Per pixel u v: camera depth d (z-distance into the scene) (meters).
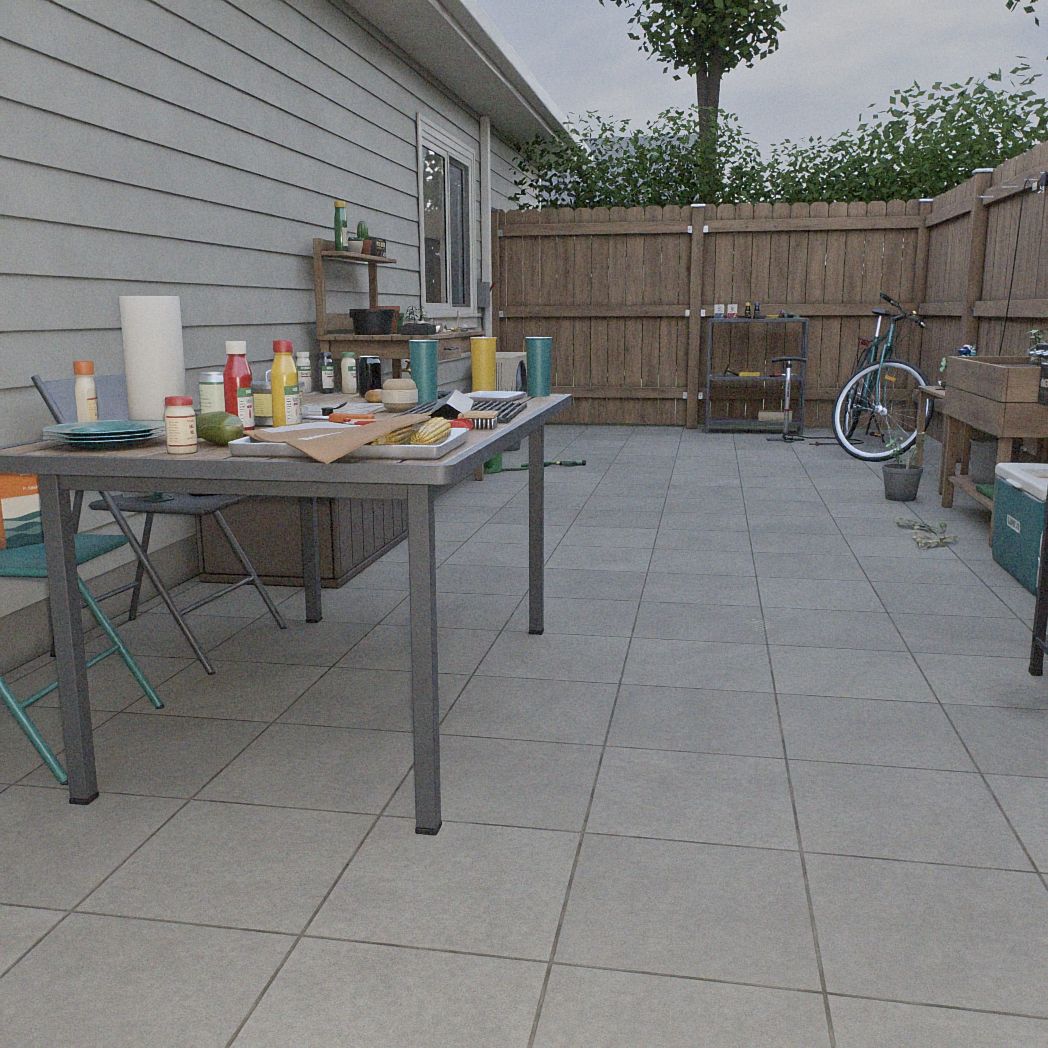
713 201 9.091
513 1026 1.419
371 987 1.502
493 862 1.839
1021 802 2.056
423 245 6.667
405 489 1.816
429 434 1.805
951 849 1.878
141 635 3.143
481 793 2.101
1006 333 5.803
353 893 1.744
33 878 1.798
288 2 4.507
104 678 2.775
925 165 8.346
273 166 4.412
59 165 2.977
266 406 2.249
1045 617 2.728
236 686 2.710
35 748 2.333
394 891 1.749
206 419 1.941
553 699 2.607
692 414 8.509
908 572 3.850
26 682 2.749
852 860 1.841
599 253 8.468
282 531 3.646
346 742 2.354
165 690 2.684
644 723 2.453
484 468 6.245
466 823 1.979
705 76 11.469
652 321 8.499
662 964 1.551
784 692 2.649
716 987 1.499
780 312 8.140
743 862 1.836
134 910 1.699
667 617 3.299
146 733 2.411
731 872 1.803
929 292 7.904
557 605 3.439
